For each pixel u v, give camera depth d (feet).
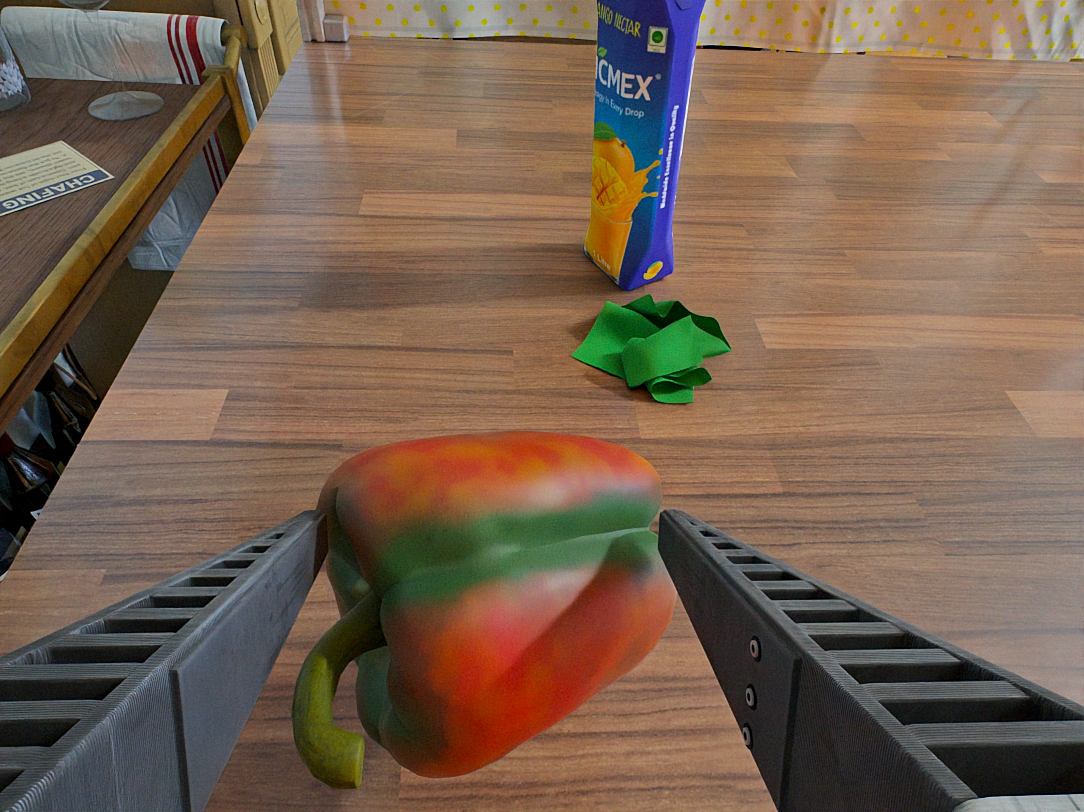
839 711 0.257
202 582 0.369
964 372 1.157
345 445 0.978
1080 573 0.890
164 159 2.159
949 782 0.202
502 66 2.014
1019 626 0.833
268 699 0.729
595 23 2.176
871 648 0.309
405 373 1.088
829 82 2.052
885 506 0.950
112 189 2.101
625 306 1.165
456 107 1.798
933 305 1.286
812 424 1.054
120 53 2.752
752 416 1.059
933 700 0.253
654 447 1.005
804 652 0.287
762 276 1.325
